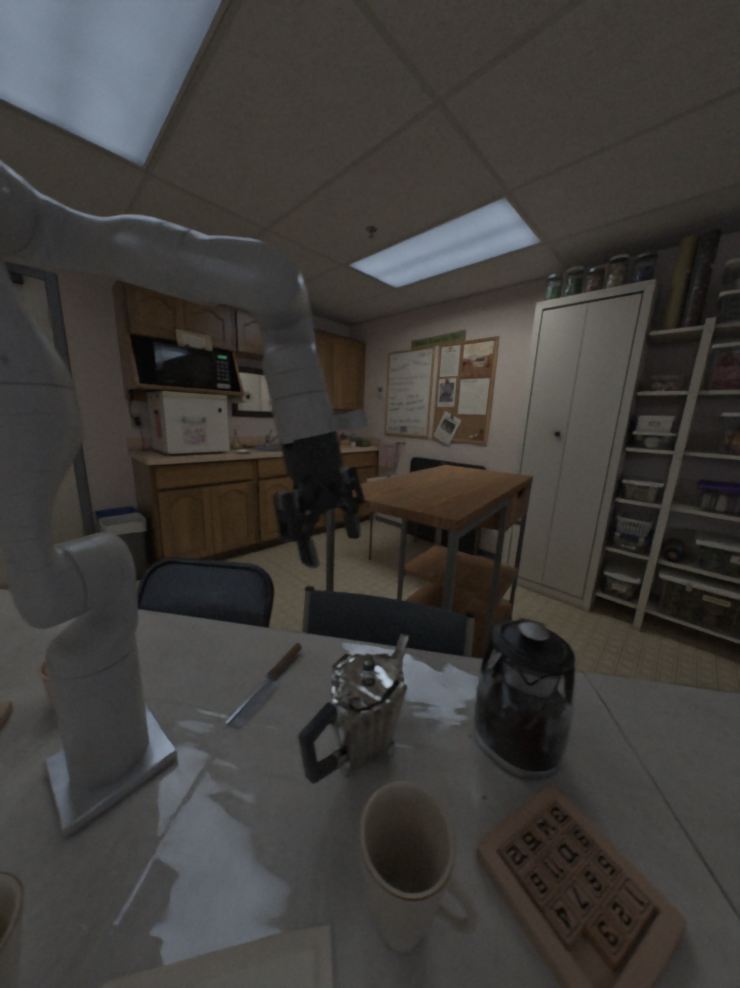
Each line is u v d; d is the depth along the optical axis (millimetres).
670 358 2051
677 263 1796
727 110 1128
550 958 312
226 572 1047
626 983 297
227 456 2580
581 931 328
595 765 506
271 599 986
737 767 511
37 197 364
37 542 349
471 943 328
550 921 333
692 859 399
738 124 1177
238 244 334
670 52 961
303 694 613
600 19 890
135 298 2249
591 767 502
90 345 2363
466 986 303
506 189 1551
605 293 1970
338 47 983
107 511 2583
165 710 569
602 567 2372
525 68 1020
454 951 323
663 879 381
